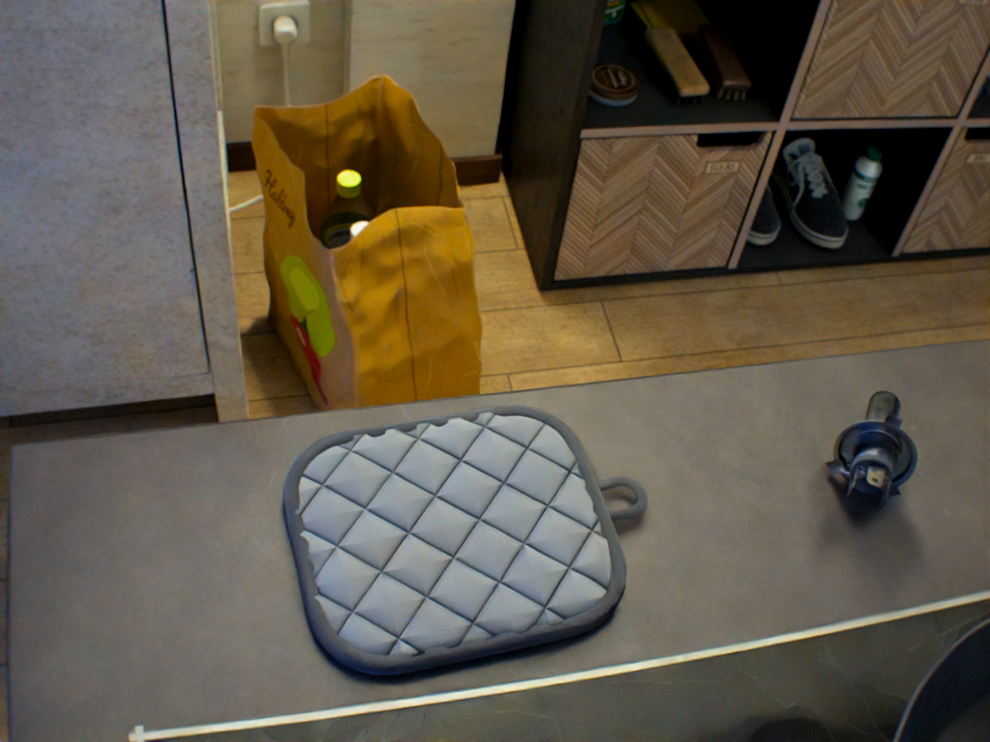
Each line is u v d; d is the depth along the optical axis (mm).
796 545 551
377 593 500
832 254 1940
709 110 1635
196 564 511
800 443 589
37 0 998
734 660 505
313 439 559
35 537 508
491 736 473
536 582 512
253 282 1799
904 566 550
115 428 1606
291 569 515
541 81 1688
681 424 589
